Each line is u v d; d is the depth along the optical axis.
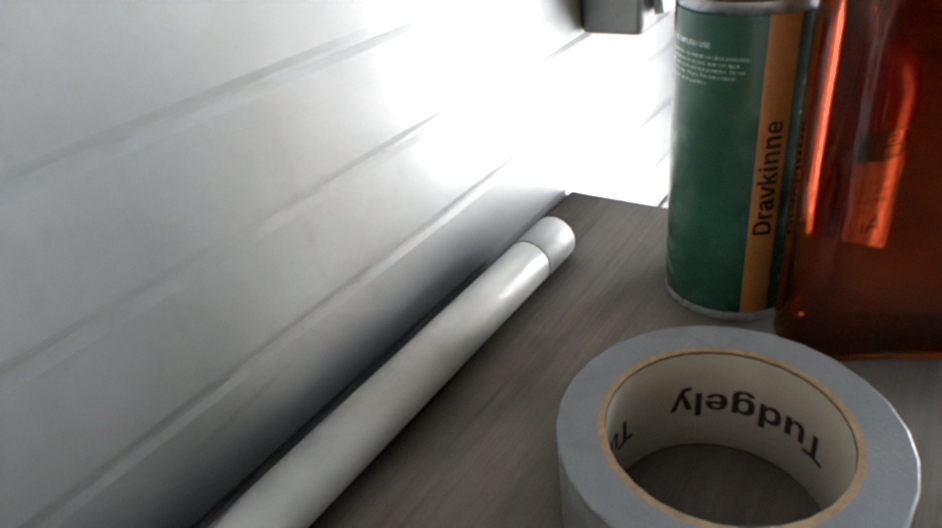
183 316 0.246
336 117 0.287
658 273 0.387
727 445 0.278
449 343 0.320
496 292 0.349
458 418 0.309
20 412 0.206
